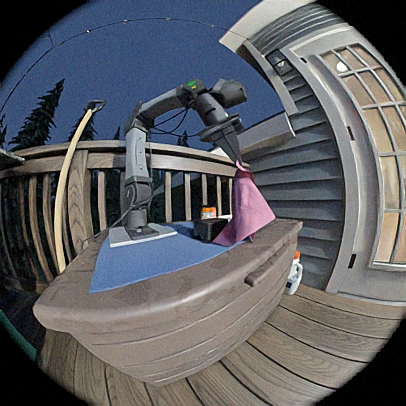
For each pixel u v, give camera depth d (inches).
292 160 22.84
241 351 7.11
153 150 20.02
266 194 31.19
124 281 3.76
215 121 7.91
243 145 32.79
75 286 2.27
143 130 12.15
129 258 6.08
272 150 27.57
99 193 16.61
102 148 14.52
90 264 4.29
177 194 100.94
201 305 3.66
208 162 28.19
